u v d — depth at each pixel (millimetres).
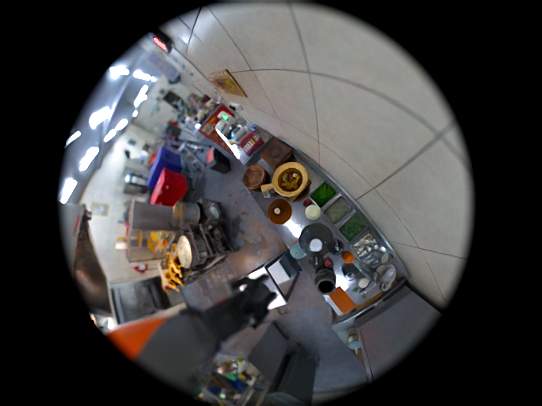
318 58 119
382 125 141
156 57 660
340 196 573
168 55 522
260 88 388
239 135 1094
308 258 632
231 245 1980
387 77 64
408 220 216
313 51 109
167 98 5503
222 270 1991
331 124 282
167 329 82
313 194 668
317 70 149
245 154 1025
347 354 722
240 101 754
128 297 2050
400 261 339
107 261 1271
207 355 79
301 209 704
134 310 1907
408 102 66
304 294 1306
